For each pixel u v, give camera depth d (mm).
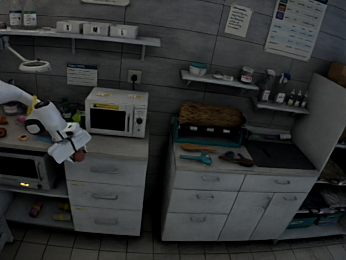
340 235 2073
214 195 1487
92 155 1264
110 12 1333
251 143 1691
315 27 1460
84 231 1638
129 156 1287
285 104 1696
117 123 1536
